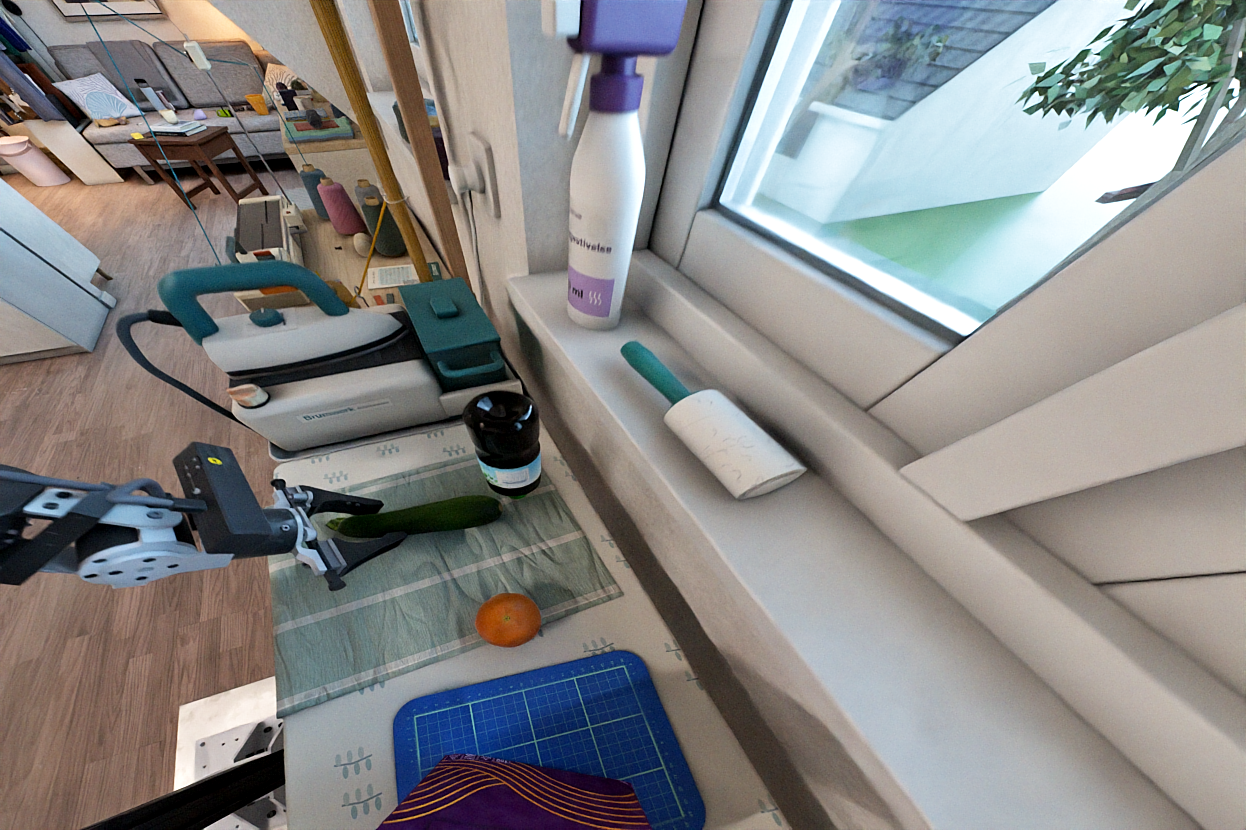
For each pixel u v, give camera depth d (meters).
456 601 0.402
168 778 0.977
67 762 0.997
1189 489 0.157
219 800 0.486
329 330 0.472
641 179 0.274
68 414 1.746
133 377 1.896
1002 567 0.203
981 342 0.197
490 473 0.377
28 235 1.983
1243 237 0.126
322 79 1.134
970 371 0.206
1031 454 0.174
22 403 1.790
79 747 1.015
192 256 2.645
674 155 0.331
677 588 0.449
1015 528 0.212
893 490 0.241
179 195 3.015
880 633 0.224
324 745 0.331
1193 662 0.172
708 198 0.328
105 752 1.009
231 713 0.684
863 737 0.195
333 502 0.407
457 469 0.505
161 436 1.665
